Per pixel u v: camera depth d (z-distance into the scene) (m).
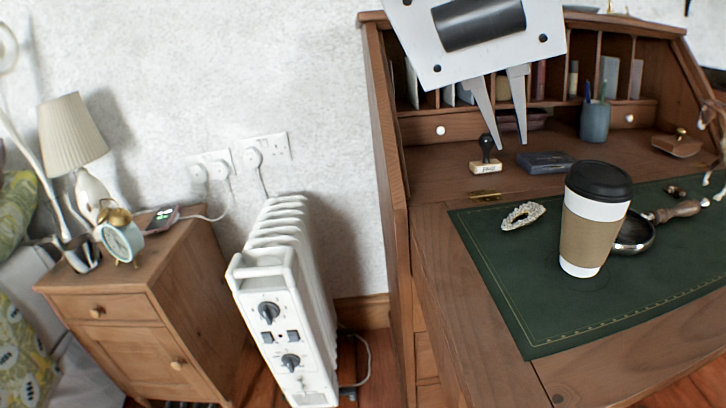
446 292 0.297
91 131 0.648
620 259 0.298
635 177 0.463
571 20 0.535
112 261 0.629
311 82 0.791
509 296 0.280
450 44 0.183
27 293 0.593
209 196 0.904
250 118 0.815
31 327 0.552
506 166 0.548
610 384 0.183
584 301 0.258
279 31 0.724
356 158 0.897
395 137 0.461
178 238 0.707
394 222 0.442
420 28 0.190
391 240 0.547
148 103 0.758
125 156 0.815
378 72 0.491
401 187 0.441
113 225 0.546
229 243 0.984
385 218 0.661
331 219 0.977
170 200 0.896
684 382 0.722
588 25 0.543
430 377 0.629
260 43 0.731
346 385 0.971
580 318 0.242
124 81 0.720
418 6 0.178
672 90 0.614
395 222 0.442
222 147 0.842
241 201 0.922
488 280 0.303
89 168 0.814
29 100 0.680
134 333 0.634
